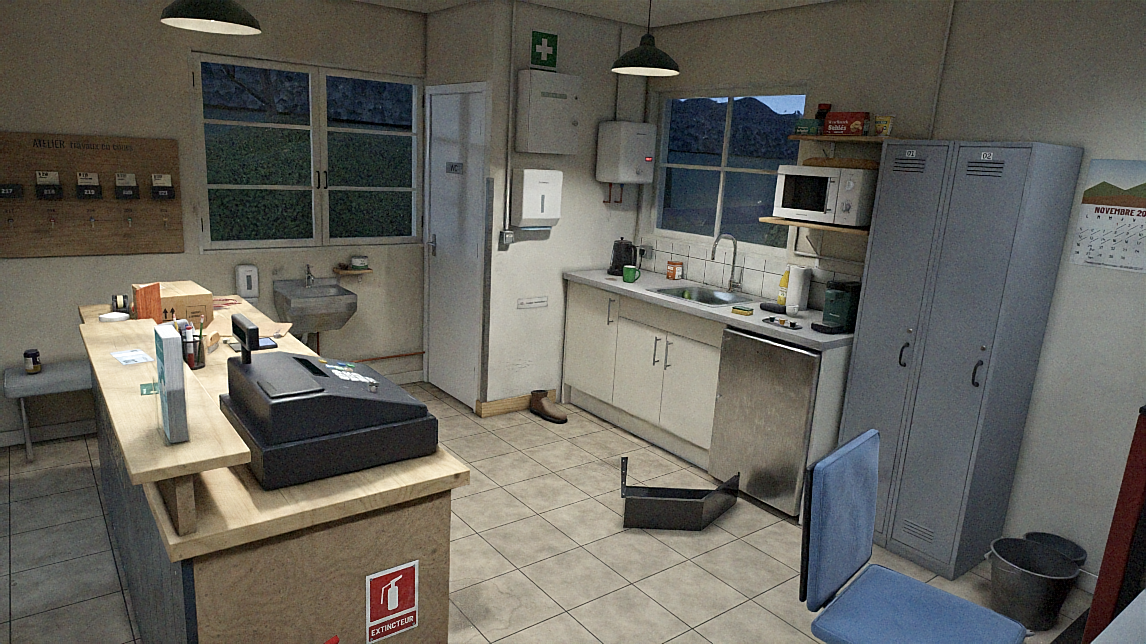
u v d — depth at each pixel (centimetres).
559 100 422.0
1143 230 274.3
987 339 280.5
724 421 369.4
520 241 444.8
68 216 372.2
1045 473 309.4
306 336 453.4
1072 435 299.9
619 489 368.3
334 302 432.2
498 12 402.7
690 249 460.5
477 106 428.3
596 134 462.4
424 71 472.4
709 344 377.9
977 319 282.8
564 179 454.8
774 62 398.3
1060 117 292.6
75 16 357.6
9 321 368.0
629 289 419.8
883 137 327.0
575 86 426.6
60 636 239.9
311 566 153.8
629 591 282.4
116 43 370.0
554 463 394.7
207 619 142.6
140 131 384.5
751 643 255.9
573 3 408.7
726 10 404.3
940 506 301.6
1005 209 271.1
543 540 315.9
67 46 358.3
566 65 437.4
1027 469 314.9
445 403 477.3
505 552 304.8
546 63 428.4
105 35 366.5
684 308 384.4
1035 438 311.2
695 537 325.6
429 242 482.9
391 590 167.2
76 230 375.5
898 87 344.4
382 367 500.1
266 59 415.1
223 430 147.2
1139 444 228.5
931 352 298.5
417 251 497.2
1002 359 282.8
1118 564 236.1
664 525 330.4
